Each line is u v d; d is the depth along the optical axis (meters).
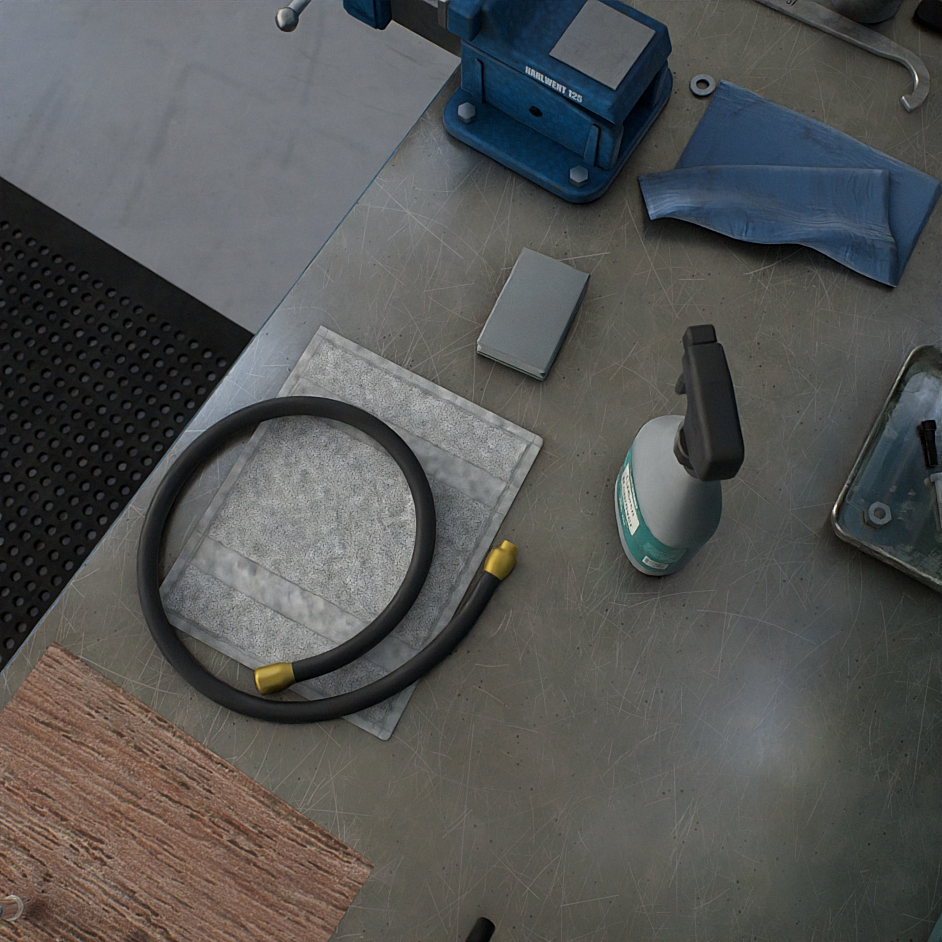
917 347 0.962
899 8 1.098
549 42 0.958
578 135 1.005
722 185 1.038
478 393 0.987
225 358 1.951
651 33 0.958
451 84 1.076
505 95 1.018
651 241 1.029
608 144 0.990
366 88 2.117
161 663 0.919
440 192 1.043
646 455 0.819
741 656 0.922
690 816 0.886
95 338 1.965
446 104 1.050
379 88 2.118
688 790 0.892
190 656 0.908
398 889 0.870
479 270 1.020
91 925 0.862
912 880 0.873
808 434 0.977
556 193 1.036
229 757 0.898
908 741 0.903
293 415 0.969
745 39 1.091
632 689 0.914
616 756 0.899
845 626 0.929
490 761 0.898
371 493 0.956
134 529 0.951
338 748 0.900
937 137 1.061
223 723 0.905
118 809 0.886
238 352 1.957
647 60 0.958
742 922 0.864
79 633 0.926
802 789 0.892
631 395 0.986
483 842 0.880
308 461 0.964
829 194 1.039
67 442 1.907
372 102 2.109
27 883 0.870
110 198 2.050
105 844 0.878
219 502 0.953
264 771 0.895
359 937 0.860
